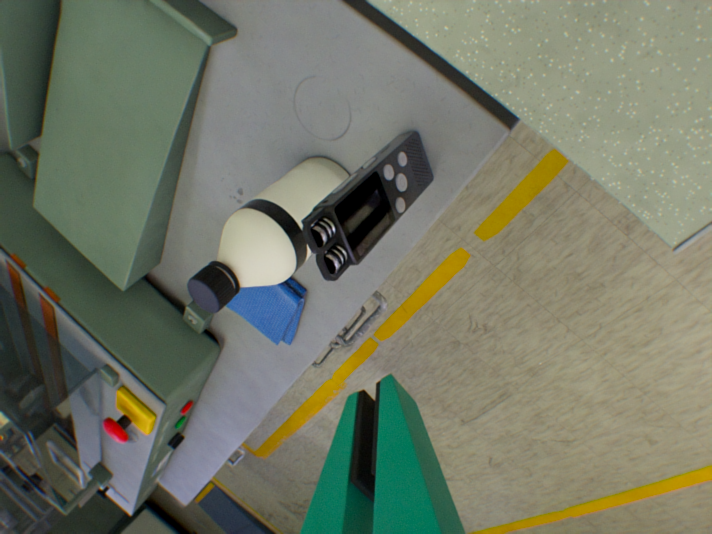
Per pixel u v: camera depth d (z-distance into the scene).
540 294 1.278
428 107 0.335
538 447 1.619
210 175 0.488
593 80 0.219
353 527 0.103
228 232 0.340
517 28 0.223
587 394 1.385
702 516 1.422
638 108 0.216
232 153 0.455
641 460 1.421
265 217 0.338
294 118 0.397
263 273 0.338
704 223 0.228
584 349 1.303
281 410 2.387
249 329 0.616
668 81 0.203
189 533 5.625
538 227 1.174
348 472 0.114
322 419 2.233
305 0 0.333
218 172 0.479
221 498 3.823
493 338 1.446
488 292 1.360
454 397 1.685
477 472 1.876
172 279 0.645
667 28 0.192
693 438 1.278
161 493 5.047
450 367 1.609
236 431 0.835
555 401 1.463
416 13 0.243
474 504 2.024
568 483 1.649
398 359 1.717
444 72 0.322
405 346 1.660
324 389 2.072
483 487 1.917
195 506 4.567
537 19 0.217
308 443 2.452
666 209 0.235
